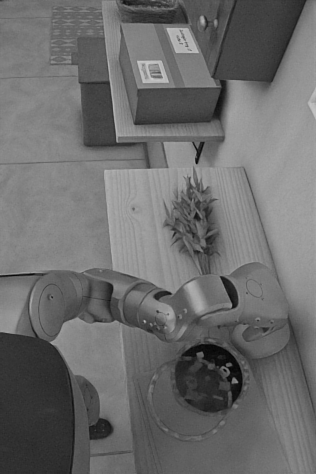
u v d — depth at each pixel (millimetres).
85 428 412
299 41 644
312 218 650
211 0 694
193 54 991
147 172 869
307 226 666
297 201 694
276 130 752
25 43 2379
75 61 1692
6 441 170
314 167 636
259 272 544
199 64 972
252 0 601
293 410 644
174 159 1537
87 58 1709
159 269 754
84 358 1467
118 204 818
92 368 1452
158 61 958
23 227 1719
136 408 621
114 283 562
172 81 924
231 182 883
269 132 781
